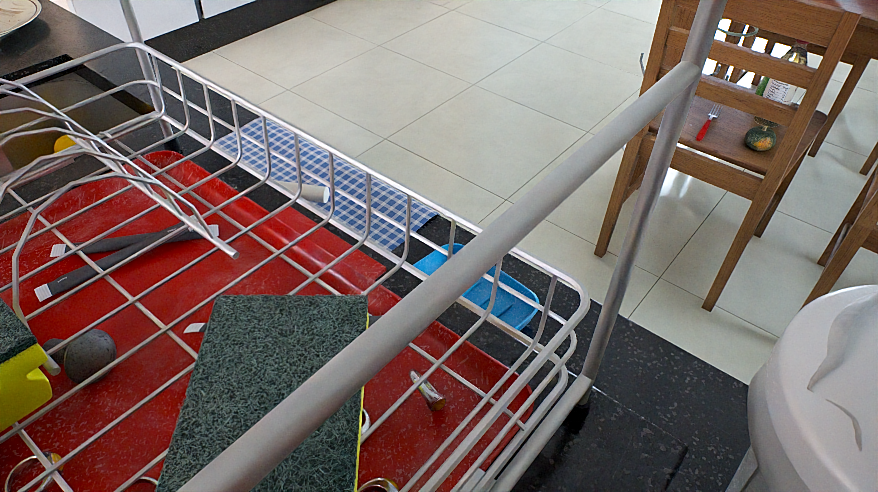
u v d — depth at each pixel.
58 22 1.010
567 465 0.331
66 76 0.943
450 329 0.396
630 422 0.350
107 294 0.408
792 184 2.231
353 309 0.283
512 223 0.142
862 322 0.329
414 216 0.670
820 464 0.281
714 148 1.587
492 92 2.667
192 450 0.231
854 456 0.276
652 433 0.346
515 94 2.657
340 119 2.481
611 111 2.572
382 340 0.117
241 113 0.821
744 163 1.549
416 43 2.991
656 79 1.517
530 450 0.293
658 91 0.187
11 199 0.481
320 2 3.261
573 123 2.498
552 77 2.774
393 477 0.320
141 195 0.483
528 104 2.599
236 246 0.444
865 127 2.524
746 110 1.425
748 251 1.968
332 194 0.382
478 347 0.386
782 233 2.035
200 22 2.774
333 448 0.234
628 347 0.552
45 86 0.925
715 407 0.509
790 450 0.300
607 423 0.349
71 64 0.428
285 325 0.275
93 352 0.344
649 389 0.520
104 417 0.342
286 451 0.103
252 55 2.864
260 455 0.100
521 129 2.457
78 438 0.333
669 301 1.805
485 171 2.248
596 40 3.059
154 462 0.271
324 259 0.425
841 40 1.204
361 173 0.725
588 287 1.839
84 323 0.390
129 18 0.450
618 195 1.782
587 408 0.341
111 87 0.885
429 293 0.125
